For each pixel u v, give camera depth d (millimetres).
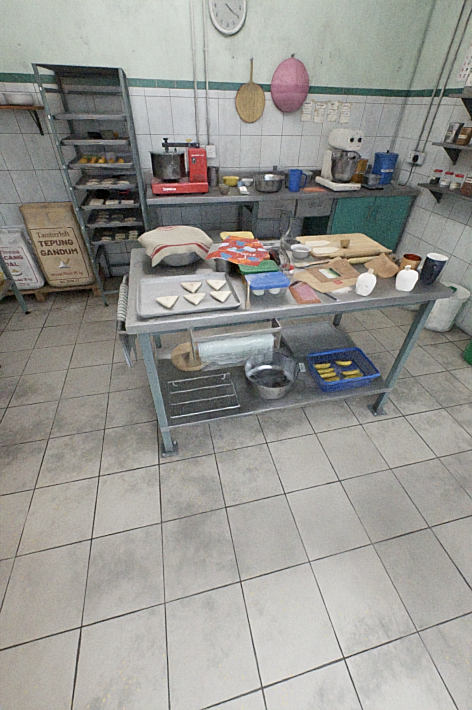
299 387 1753
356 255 1550
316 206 2740
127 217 2622
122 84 1907
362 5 2399
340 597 1185
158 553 1286
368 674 1026
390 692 995
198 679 1008
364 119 2905
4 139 2404
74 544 1305
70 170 2625
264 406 1637
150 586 1198
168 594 1180
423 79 2680
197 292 1263
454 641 1094
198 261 1517
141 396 1966
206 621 1121
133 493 1480
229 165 2883
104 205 2314
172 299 1176
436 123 2617
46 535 1329
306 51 2494
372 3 2405
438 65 2529
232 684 1001
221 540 1330
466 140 2239
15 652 1047
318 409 1916
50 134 2449
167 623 1114
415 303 1386
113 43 2216
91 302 2861
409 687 1005
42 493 1470
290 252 1637
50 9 2051
